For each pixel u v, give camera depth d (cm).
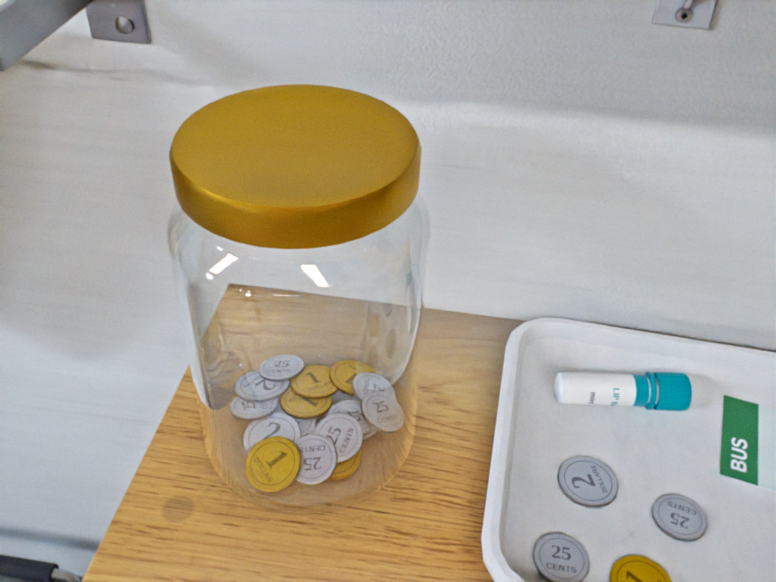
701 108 35.3
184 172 26.0
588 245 41.1
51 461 62.6
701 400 40.1
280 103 30.3
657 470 36.6
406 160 27.0
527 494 35.2
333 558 32.9
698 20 32.6
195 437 37.6
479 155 38.7
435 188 40.3
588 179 38.6
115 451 60.2
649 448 37.5
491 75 35.9
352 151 27.6
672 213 39.0
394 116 29.5
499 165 38.8
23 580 77.1
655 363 41.4
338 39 36.0
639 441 37.9
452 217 41.3
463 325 44.4
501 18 34.2
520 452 36.6
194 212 26.1
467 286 44.1
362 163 27.0
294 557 32.8
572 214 40.0
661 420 38.9
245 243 25.6
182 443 37.3
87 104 40.4
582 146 37.5
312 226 25.0
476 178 39.5
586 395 38.6
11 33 30.3
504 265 42.8
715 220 38.9
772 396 40.3
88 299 49.8
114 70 38.9
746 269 40.5
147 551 32.8
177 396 39.6
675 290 42.0
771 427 38.6
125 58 38.3
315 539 33.5
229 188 25.3
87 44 38.2
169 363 52.5
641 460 37.0
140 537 33.3
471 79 36.2
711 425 38.8
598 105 36.0
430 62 36.0
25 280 49.6
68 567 73.8
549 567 32.2
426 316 44.9
